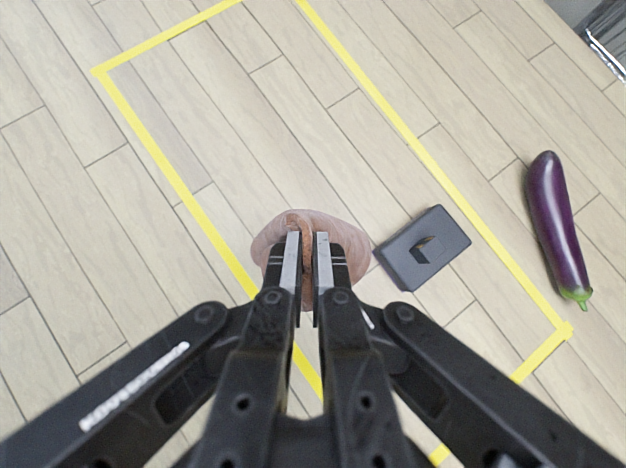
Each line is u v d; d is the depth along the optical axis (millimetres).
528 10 448
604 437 336
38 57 382
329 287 84
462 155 394
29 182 350
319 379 328
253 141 378
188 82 389
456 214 377
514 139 403
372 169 381
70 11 398
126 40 395
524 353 348
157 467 302
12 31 387
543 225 354
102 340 322
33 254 335
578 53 439
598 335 358
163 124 375
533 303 361
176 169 365
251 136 380
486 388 56
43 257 335
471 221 376
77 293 330
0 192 346
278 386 52
